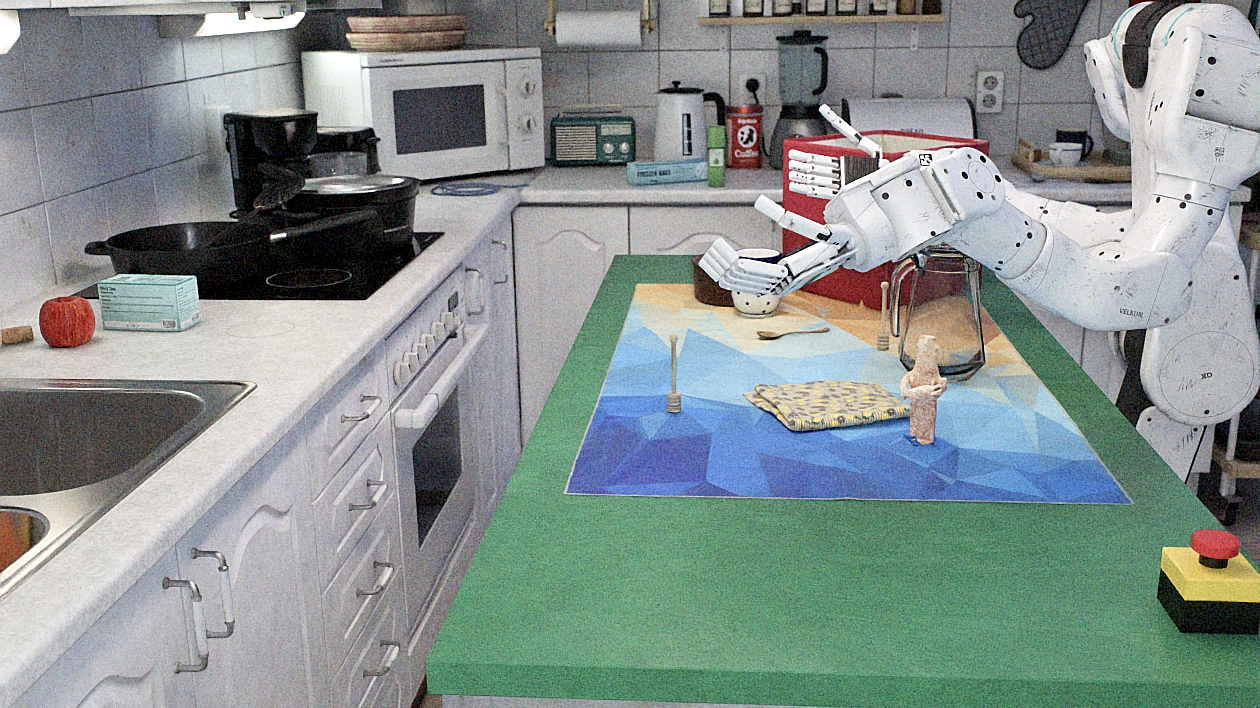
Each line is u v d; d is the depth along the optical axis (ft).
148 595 4.032
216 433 4.724
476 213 9.305
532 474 4.997
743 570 4.146
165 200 8.473
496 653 3.652
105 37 7.649
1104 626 3.749
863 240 4.468
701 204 10.410
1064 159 10.629
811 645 3.668
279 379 5.374
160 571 4.115
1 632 3.267
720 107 11.271
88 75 7.458
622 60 11.961
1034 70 11.678
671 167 10.549
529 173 11.291
